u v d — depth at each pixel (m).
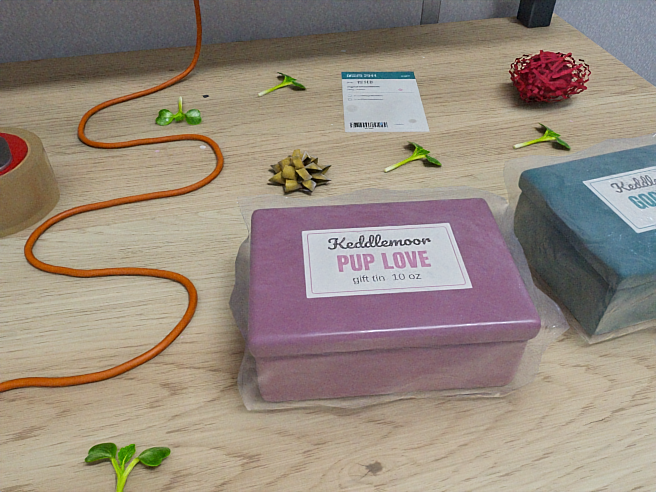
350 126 0.608
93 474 0.328
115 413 0.356
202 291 0.432
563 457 0.335
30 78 0.689
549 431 0.348
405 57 0.732
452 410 0.358
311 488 0.322
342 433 0.346
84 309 0.419
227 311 0.418
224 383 0.372
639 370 0.380
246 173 0.545
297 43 0.764
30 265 0.453
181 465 0.332
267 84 0.678
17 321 0.411
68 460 0.334
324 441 0.343
